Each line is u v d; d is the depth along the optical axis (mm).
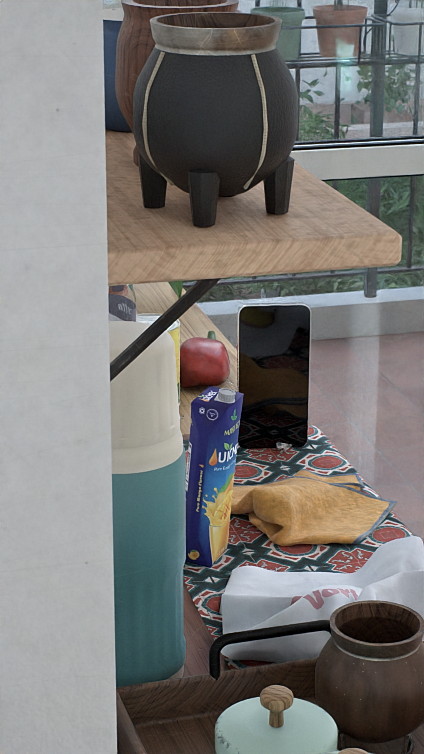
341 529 1566
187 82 822
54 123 621
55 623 691
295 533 1555
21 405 655
